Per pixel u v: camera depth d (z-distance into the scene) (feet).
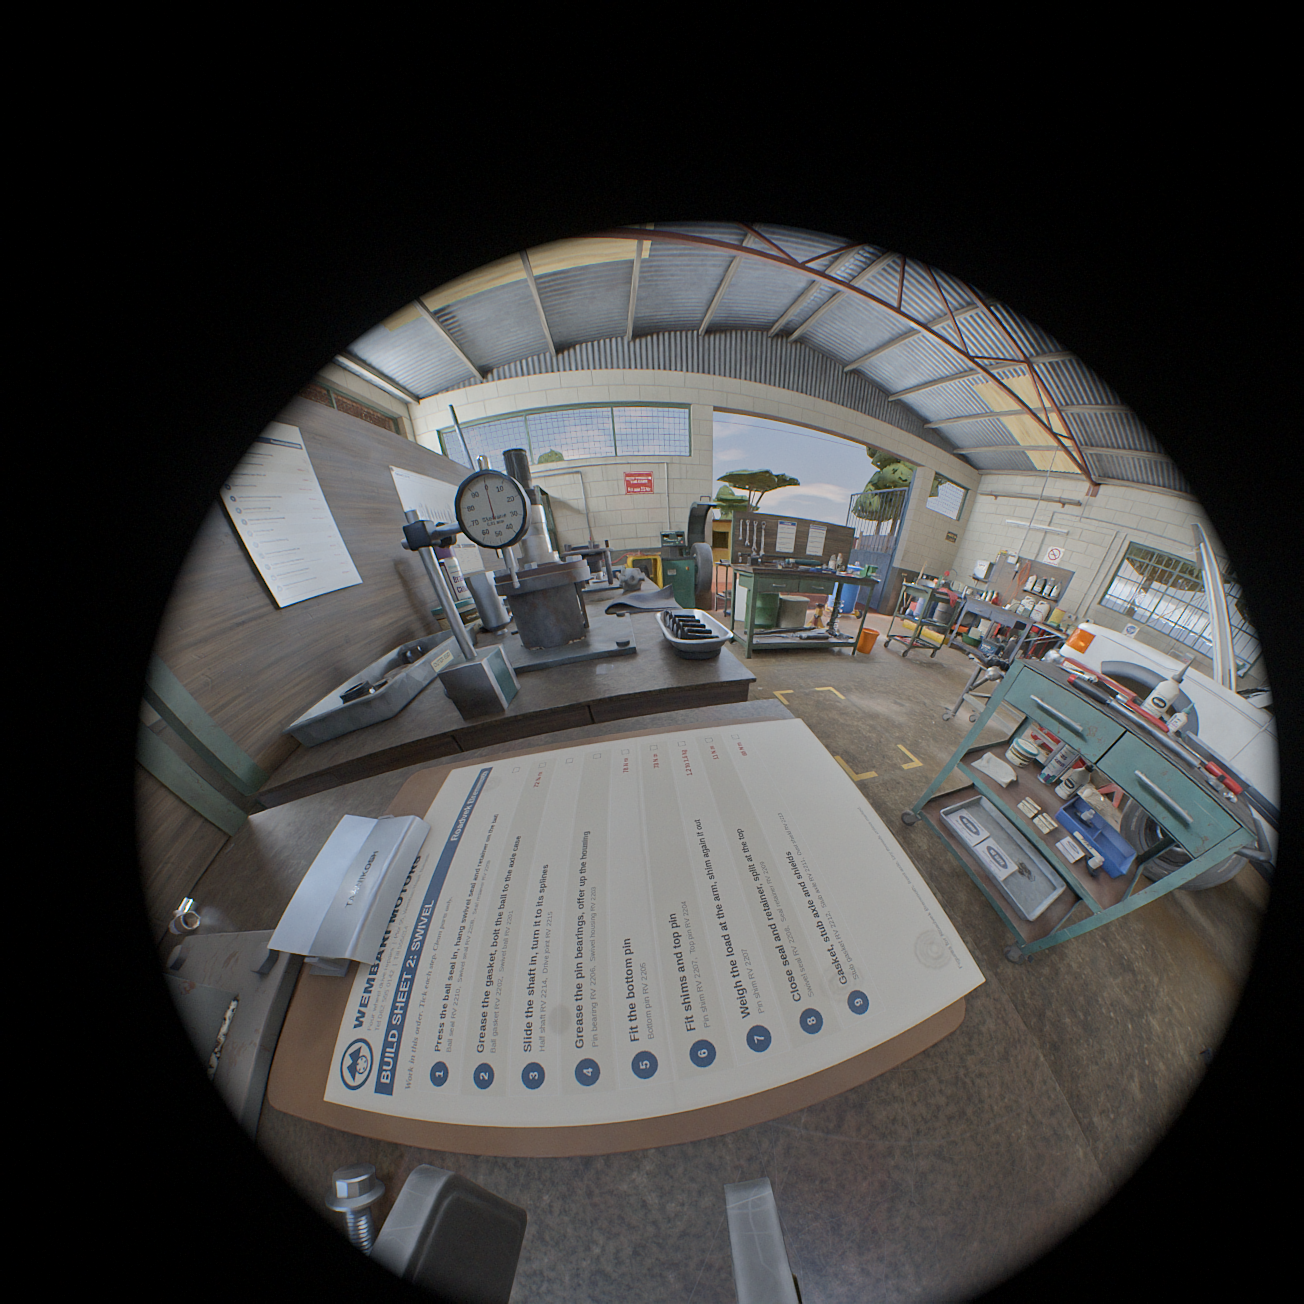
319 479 0.571
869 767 4.977
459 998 0.274
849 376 6.743
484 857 0.429
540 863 0.427
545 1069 0.235
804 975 0.317
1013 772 2.607
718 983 0.313
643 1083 0.235
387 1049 0.210
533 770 0.590
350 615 1.008
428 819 0.484
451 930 0.336
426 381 3.620
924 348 4.031
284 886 0.338
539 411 6.252
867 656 9.684
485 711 0.795
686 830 0.478
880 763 5.068
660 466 8.978
